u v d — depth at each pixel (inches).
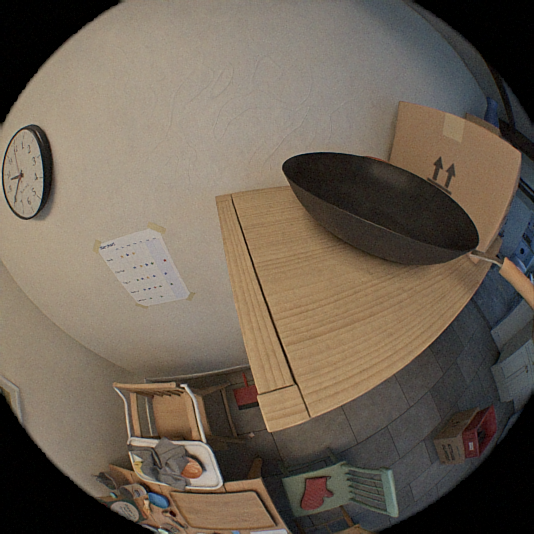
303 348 5.77
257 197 14.00
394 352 5.21
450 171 8.46
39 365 8.99
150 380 46.69
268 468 28.88
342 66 8.94
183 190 14.11
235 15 4.24
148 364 37.22
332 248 9.47
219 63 7.64
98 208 11.80
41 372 8.67
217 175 14.20
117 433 18.89
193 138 11.44
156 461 13.06
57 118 4.15
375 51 7.16
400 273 8.00
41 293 13.12
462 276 7.42
